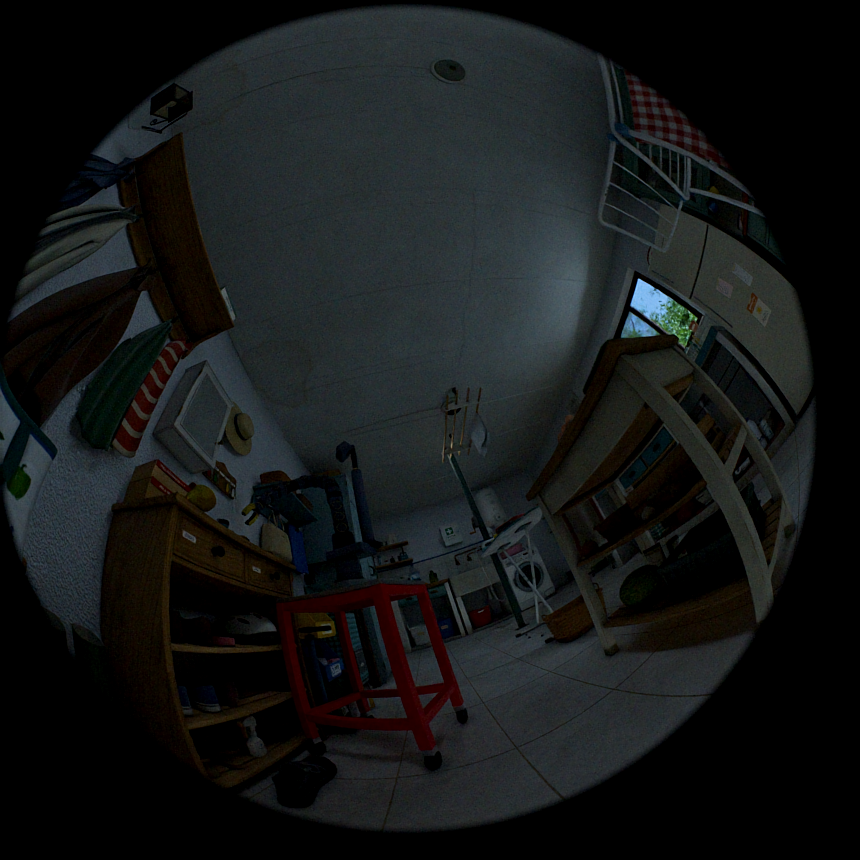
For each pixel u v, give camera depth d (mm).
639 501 538
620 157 840
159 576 294
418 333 1994
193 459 844
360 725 343
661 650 244
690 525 986
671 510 349
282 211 1070
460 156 1025
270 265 1299
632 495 569
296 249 1284
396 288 1668
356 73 444
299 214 1121
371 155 953
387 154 966
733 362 730
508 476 4573
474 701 609
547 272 1792
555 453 793
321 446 2629
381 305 1743
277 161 818
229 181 790
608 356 481
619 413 514
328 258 1393
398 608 2808
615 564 2054
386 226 1333
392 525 4256
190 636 308
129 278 403
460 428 3049
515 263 1695
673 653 185
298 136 733
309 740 301
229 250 1118
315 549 1995
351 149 895
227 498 1157
